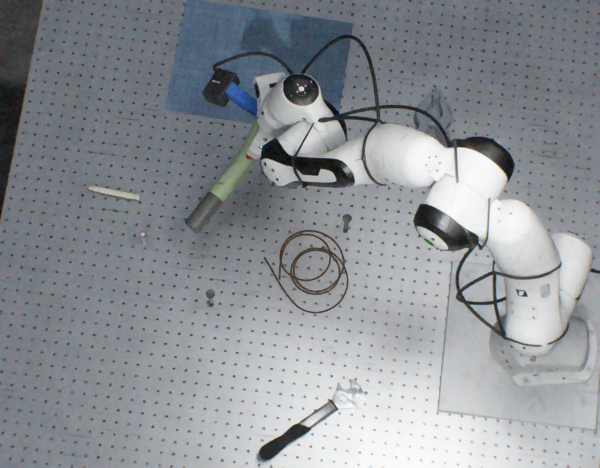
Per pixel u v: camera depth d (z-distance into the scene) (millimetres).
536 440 3486
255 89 3393
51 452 3453
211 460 3455
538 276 3063
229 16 3799
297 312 3568
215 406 3494
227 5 3808
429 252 3620
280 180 3246
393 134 3039
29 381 3503
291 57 3768
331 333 3554
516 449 3479
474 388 3506
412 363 3536
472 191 2975
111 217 3630
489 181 2988
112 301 3571
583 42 3800
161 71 3750
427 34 3797
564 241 3215
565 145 3713
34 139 3687
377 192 3664
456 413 3497
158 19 3794
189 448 3463
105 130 3699
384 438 3480
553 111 3740
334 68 3761
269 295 3579
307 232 3629
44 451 3453
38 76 3739
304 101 3227
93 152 3680
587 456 3477
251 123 3713
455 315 3559
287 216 3641
